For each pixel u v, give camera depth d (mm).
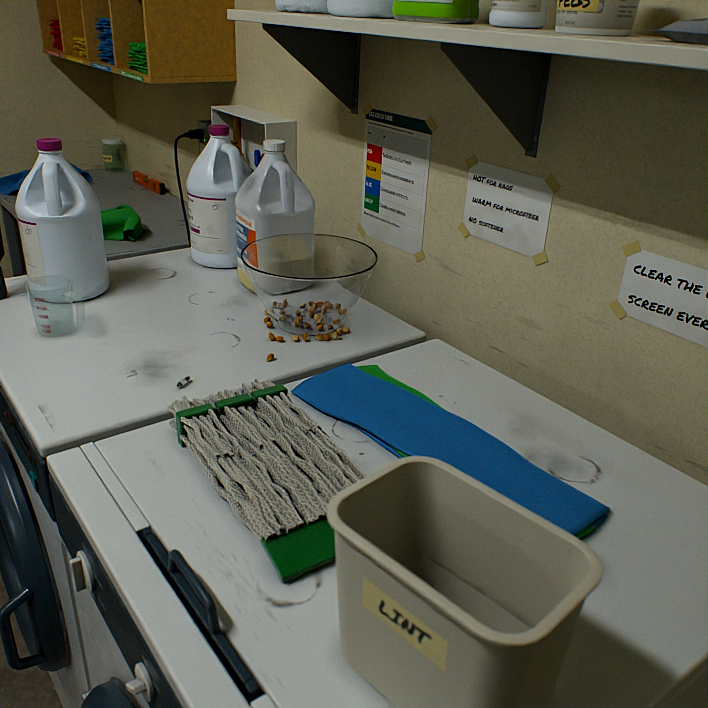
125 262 1616
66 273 1363
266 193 1400
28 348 1217
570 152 1145
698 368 1054
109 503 860
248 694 637
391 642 592
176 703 655
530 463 949
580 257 1177
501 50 1076
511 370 1369
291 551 771
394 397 1084
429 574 717
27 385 1105
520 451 996
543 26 1036
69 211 1328
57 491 923
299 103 1739
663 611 741
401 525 699
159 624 700
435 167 1406
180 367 1178
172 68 1844
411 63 1391
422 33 991
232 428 958
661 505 900
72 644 1215
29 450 1027
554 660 564
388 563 549
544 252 1234
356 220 1663
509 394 1140
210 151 1523
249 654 672
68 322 1306
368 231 1633
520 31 919
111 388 1107
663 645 702
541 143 1186
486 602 668
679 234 1029
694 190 995
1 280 1386
